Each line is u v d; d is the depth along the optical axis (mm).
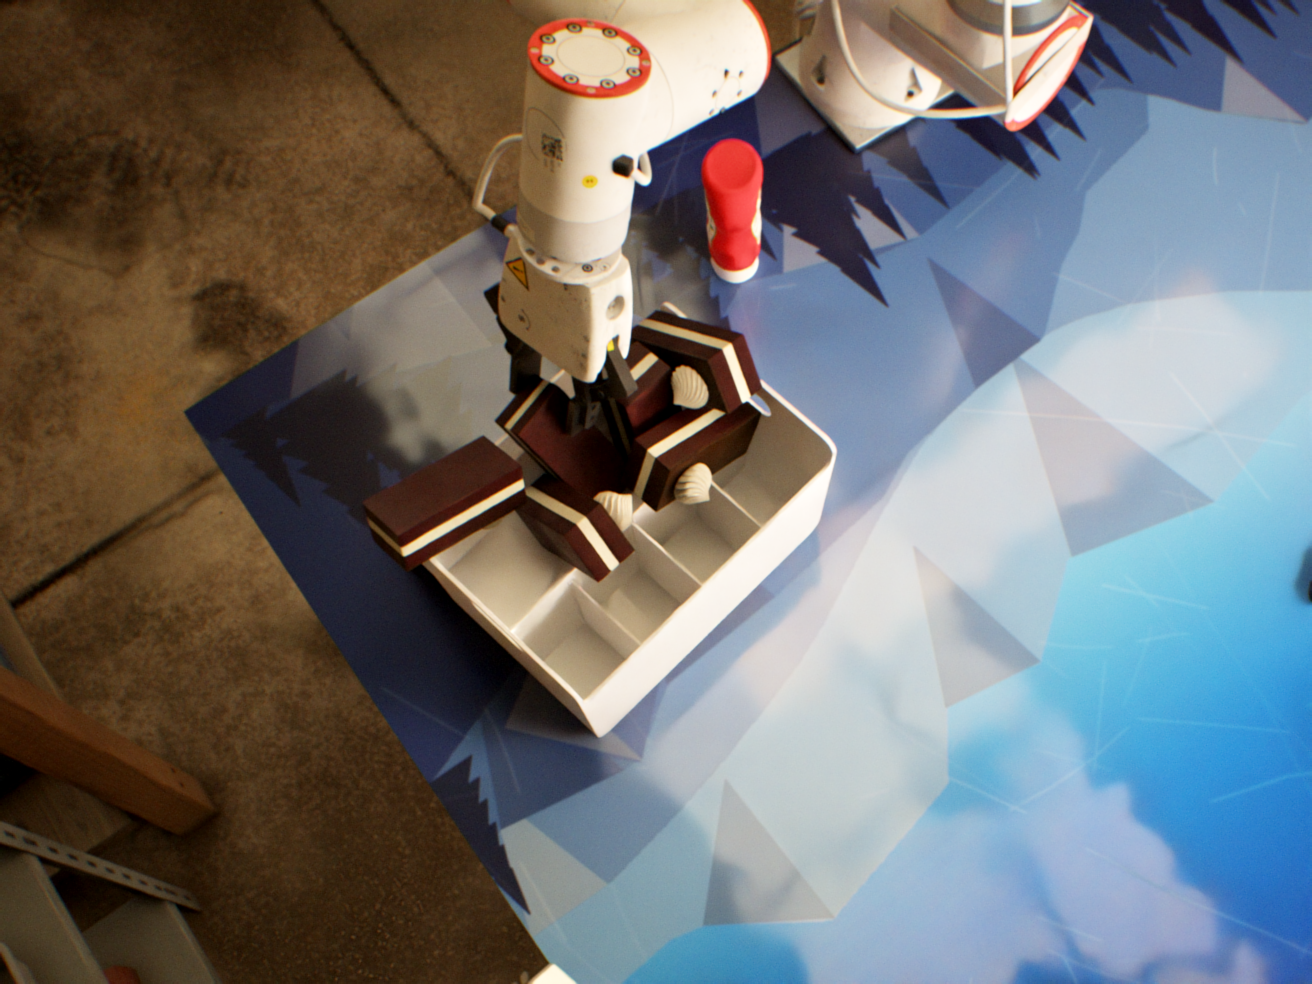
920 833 1221
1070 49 1209
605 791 1230
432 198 2294
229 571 2139
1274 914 1204
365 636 1263
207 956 2000
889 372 1325
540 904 1206
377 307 1342
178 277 2262
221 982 1888
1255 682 1253
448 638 1263
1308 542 1285
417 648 1260
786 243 1358
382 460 1304
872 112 1356
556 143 870
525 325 1044
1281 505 1294
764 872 1213
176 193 2301
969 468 1301
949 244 1358
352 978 1993
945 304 1342
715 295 1344
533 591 1197
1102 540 1285
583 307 990
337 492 1296
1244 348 1332
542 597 1150
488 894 2022
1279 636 1263
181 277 2262
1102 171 1379
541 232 936
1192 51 1415
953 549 1282
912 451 1305
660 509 1146
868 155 1382
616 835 1220
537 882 1211
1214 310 1342
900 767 1235
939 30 1193
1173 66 1410
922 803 1227
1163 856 1216
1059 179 1376
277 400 1319
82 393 2212
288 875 2028
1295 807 1226
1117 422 1313
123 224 2287
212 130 2330
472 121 2330
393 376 1324
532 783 1231
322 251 2271
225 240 2278
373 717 2083
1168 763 1236
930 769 1234
